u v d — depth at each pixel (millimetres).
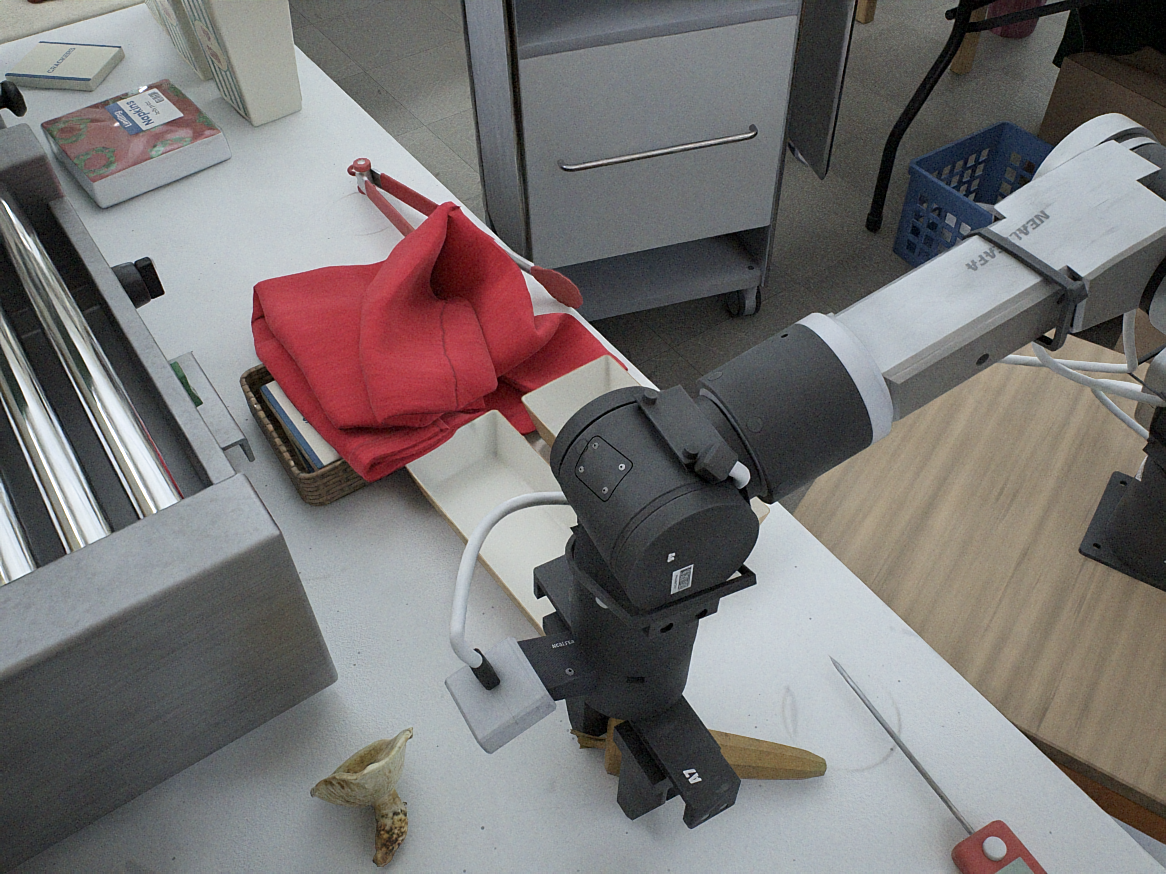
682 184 1635
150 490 518
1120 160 431
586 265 1851
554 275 821
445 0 2802
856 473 811
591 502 397
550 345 783
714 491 380
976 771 567
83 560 483
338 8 2784
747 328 1900
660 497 378
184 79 1086
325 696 605
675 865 536
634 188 1614
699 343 1876
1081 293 396
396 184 911
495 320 761
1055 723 668
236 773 575
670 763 469
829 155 1704
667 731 481
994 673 693
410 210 923
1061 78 2014
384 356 691
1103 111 1966
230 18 932
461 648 421
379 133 1008
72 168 951
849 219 2113
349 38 2670
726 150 1612
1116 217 413
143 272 714
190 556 483
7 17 1188
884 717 589
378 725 592
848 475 810
